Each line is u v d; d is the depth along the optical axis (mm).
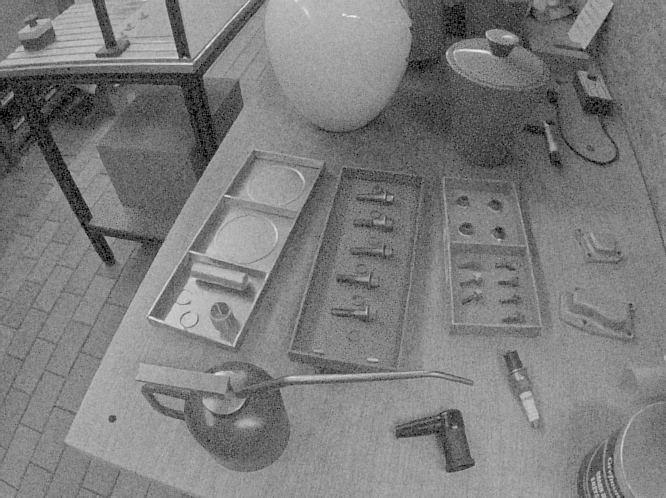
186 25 823
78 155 2071
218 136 1404
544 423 369
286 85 574
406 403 395
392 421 385
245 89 1904
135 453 371
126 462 365
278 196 566
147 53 915
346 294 470
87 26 1076
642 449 264
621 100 671
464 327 423
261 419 318
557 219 524
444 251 498
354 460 364
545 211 533
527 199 548
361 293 470
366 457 365
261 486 352
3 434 1187
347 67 516
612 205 534
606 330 417
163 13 1061
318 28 491
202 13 871
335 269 491
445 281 477
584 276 468
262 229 533
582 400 378
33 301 1528
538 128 626
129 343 445
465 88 501
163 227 1414
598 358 404
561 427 364
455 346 428
